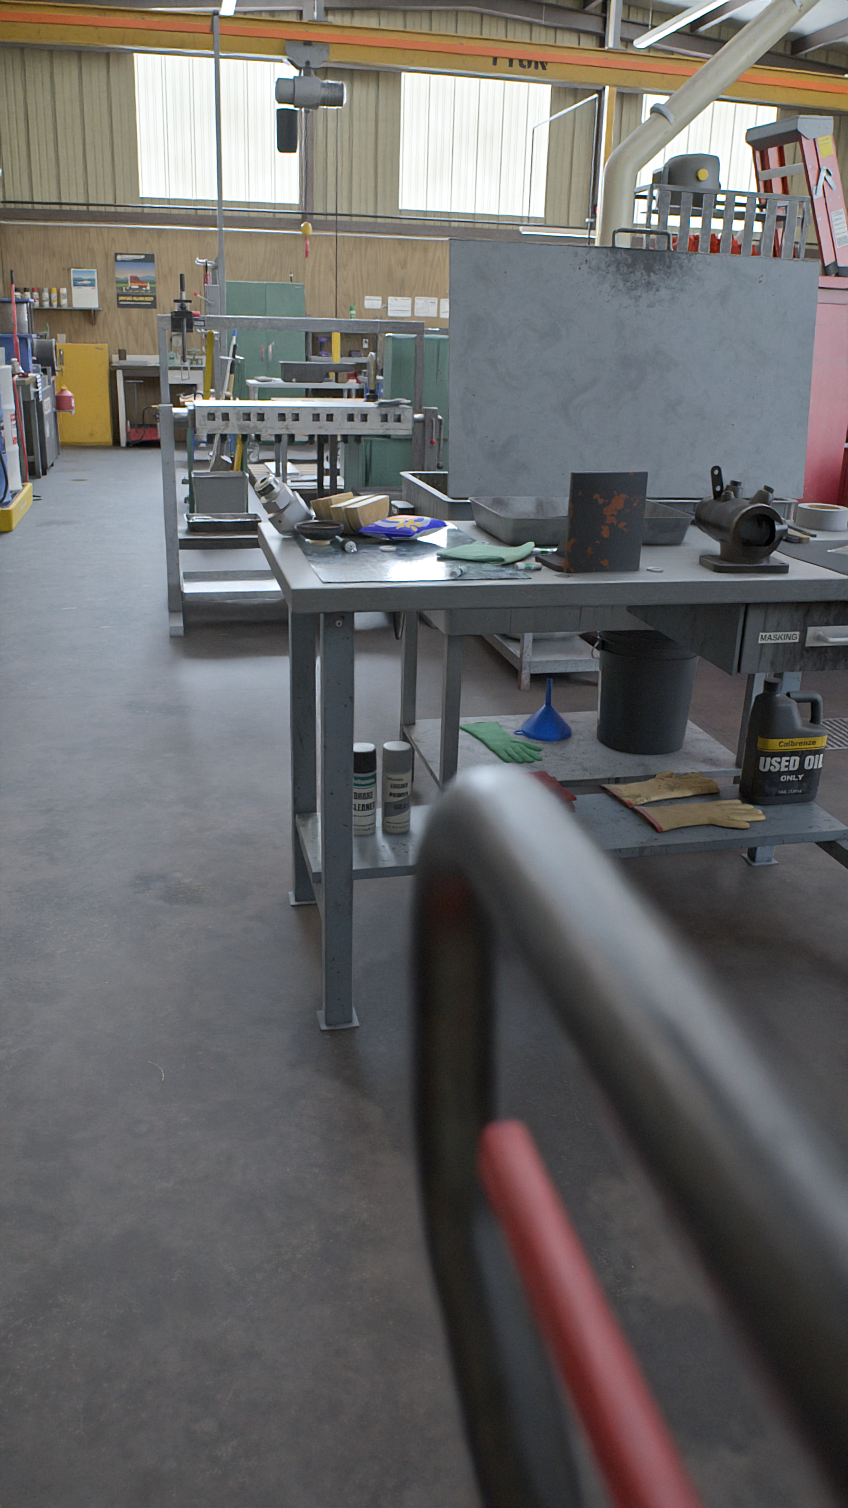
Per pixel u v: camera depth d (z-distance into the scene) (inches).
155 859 111.94
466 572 76.52
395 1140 73.90
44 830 117.50
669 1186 5.83
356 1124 75.29
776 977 94.26
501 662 182.76
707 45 512.32
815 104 357.39
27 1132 73.31
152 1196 68.27
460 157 510.52
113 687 164.49
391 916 102.48
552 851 8.59
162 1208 67.35
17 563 247.65
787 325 104.28
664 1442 7.73
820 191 165.73
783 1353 4.77
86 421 490.76
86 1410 54.12
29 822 119.26
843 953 98.24
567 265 98.24
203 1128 74.39
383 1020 86.91
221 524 224.25
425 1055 12.40
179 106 476.93
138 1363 56.86
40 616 203.19
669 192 161.74
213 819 121.46
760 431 106.33
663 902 106.45
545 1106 77.63
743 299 102.67
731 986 92.78
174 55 462.69
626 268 99.49
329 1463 51.98
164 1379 56.02
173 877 108.41
